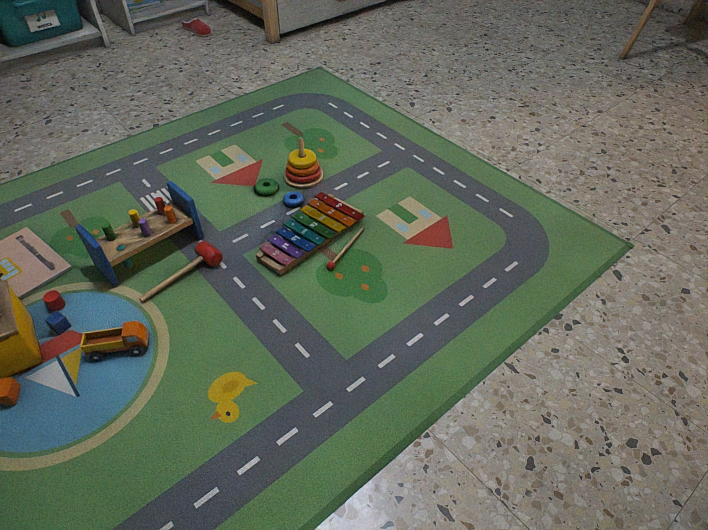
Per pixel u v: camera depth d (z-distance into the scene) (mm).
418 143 1628
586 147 1629
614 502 876
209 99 1818
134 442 937
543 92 1876
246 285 1205
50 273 1212
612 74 1981
